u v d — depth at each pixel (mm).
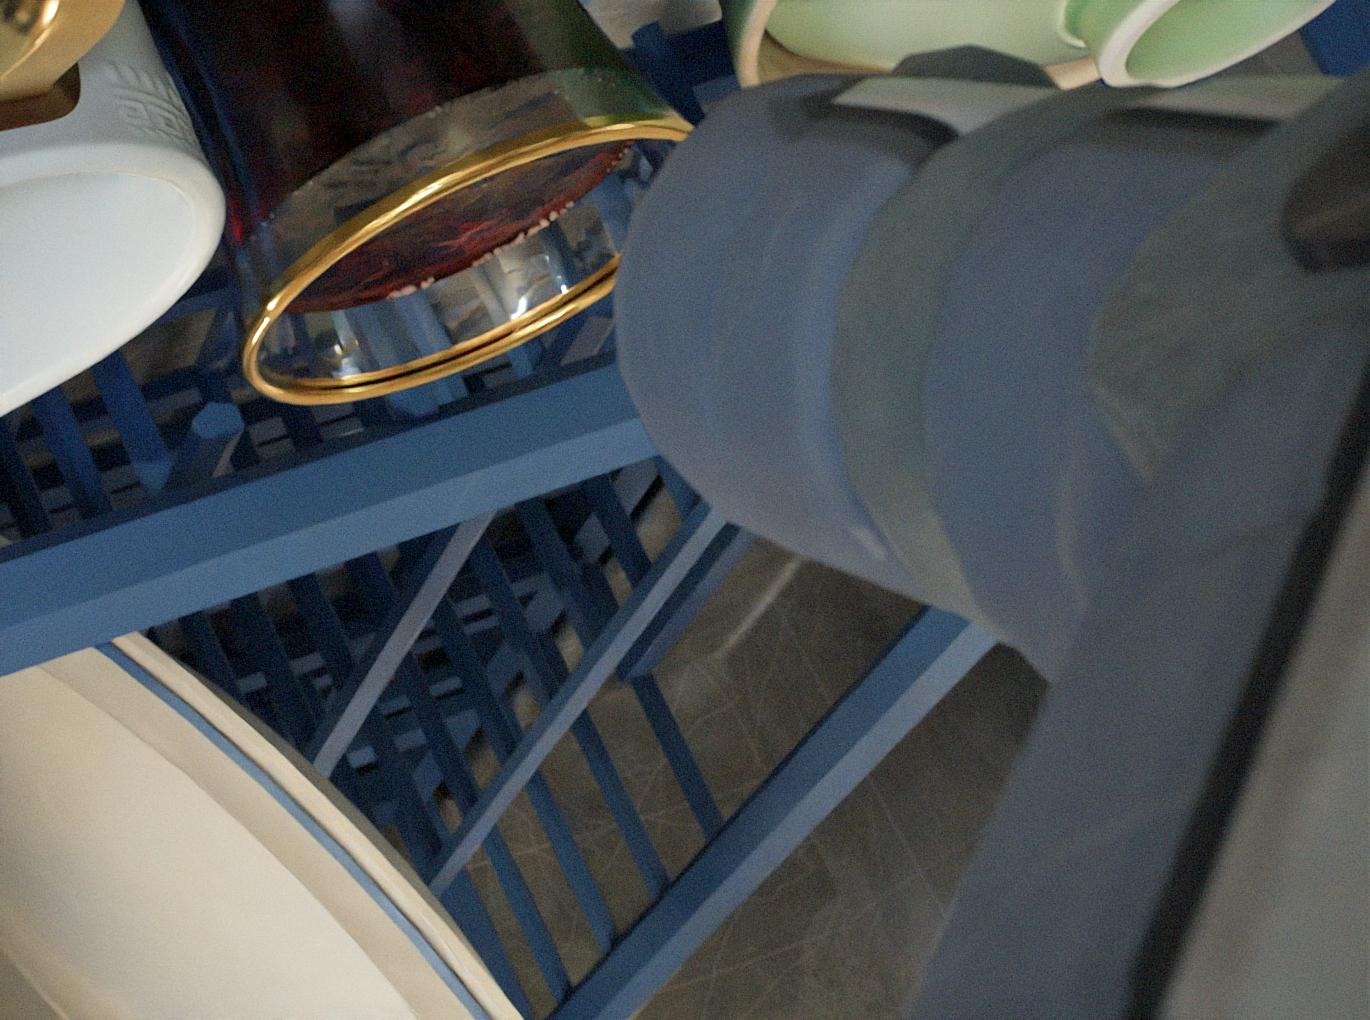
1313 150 69
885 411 82
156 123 364
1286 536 55
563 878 1050
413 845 1016
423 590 615
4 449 593
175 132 367
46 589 479
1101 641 57
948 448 77
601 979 932
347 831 497
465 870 1014
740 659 1082
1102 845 51
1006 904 51
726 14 478
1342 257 64
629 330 96
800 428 87
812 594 1033
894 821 1032
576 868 937
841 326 85
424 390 509
